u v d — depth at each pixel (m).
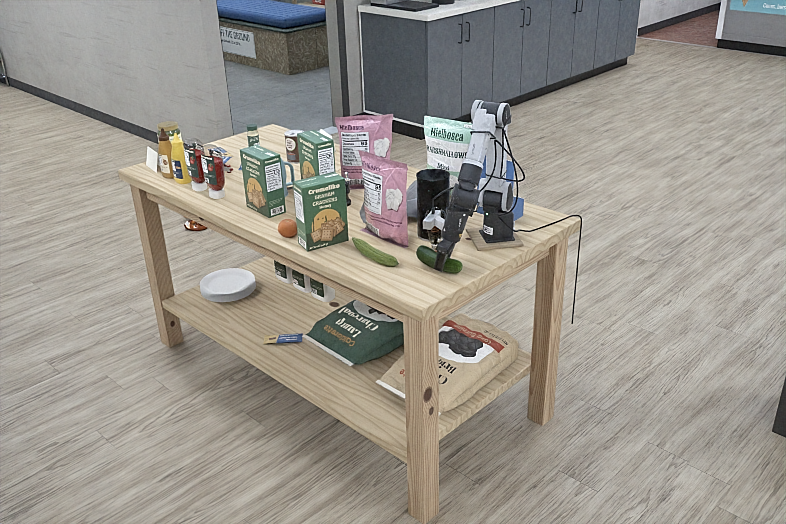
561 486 2.535
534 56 6.308
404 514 2.446
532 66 6.330
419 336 2.088
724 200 4.572
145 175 2.938
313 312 3.105
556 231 2.401
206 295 3.180
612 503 2.463
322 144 2.593
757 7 7.674
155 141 5.808
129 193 4.930
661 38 8.606
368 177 2.328
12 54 7.193
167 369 3.189
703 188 4.744
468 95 5.843
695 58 7.731
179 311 3.141
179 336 3.348
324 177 2.299
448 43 5.498
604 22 6.927
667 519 2.398
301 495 2.532
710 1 9.828
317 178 2.293
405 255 2.283
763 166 5.045
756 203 4.521
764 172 4.951
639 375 3.063
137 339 3.398
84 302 3.702
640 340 3.283
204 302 3.200
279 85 7.233
